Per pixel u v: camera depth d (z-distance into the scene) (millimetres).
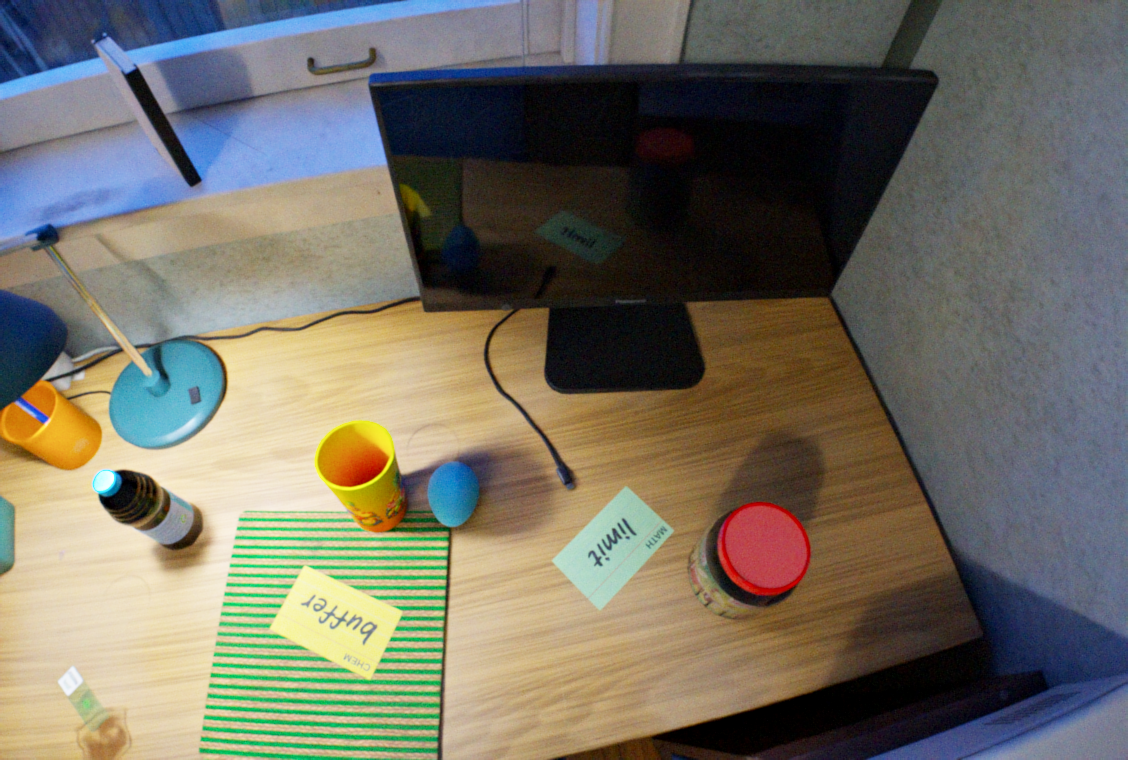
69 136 692
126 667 653
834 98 538
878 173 610
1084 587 559
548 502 751
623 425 800
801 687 652
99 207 629
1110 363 503
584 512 745
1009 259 599
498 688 653
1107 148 465
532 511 746
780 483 764
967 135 620
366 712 636
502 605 694
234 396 817
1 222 622
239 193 641
